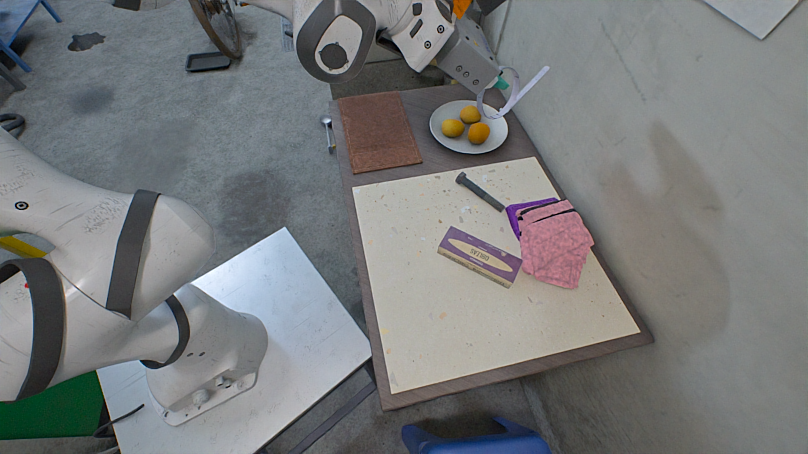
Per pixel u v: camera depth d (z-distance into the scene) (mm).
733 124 413
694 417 542
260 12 2652
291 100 2087
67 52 2351
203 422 574
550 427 1054
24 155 304
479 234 699
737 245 433
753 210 409
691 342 523
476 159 818
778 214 385
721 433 502
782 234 385
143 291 339
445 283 640
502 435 789
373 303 621
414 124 884
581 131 675
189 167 1783
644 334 594
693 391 535
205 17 1860
